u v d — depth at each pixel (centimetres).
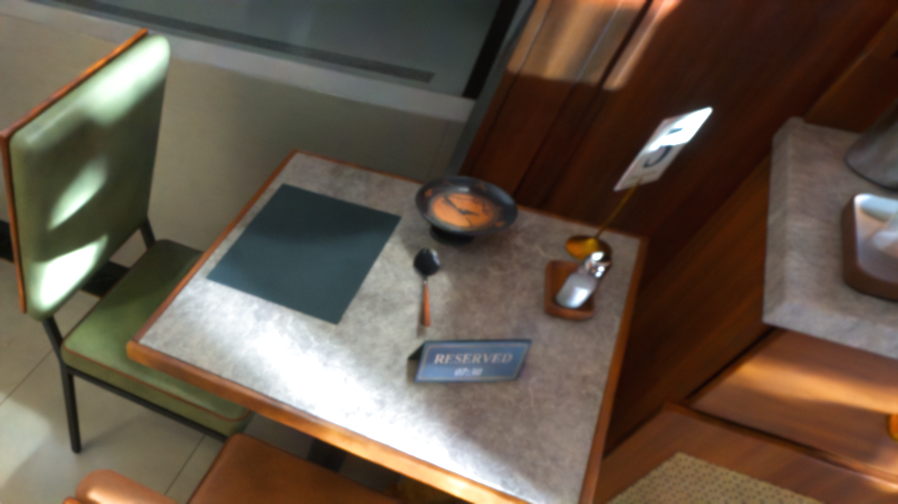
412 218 93.9
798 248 64.3
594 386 73.4
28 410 169.2
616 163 94.6
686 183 92.2
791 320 60.8
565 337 78.3
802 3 73.9
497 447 68.5
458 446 68.7
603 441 68.8
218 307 83.2
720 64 81.1
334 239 91.2
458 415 71.3
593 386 73.4
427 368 73.2
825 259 63.2
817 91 78.6
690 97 84.9
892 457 67.4
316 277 86.2
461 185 91.0
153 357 78.3
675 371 77.8
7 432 164.8
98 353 118.3
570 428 69.8
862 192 69.7
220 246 91.1
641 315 99.3
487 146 100.9
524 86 92.5
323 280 85.8
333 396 73.4
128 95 99.4
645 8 80.8
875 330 58.1
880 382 62.6
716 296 77.3
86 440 162.7
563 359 76.1
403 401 72.7
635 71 85.8
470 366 73.0
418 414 71.5
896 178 68.8
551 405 71.8
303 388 74.3
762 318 65.3
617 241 89.2
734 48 79.4
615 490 89.7
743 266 74.4
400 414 71.6
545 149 97.9
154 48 101.9
